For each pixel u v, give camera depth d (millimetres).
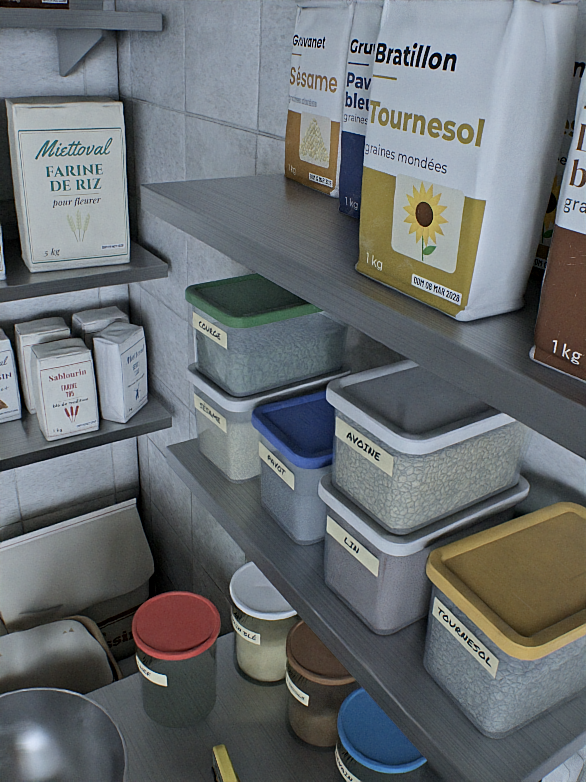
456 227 433
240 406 816
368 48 611
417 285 477
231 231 630
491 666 544
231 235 632
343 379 646
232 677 1141
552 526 640
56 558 1617
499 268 444
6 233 1455
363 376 654
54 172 1219
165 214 743
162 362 1588
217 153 1171
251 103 1052
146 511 1936
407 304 480
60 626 1536
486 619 531
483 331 443
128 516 1737
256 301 821
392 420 588
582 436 363
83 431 1438
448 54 408
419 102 432
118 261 1346
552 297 381
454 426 579
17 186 1232
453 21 404
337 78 707
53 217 1252
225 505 845
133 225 1559
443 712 599
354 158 657
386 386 643
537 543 618
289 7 923
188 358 1462
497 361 404
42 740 966
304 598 714
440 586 573
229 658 1175
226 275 1238
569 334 378
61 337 1466
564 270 370
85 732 957
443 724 588
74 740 963
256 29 998
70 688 1630
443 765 567
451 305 457
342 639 668
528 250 452
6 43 1314
